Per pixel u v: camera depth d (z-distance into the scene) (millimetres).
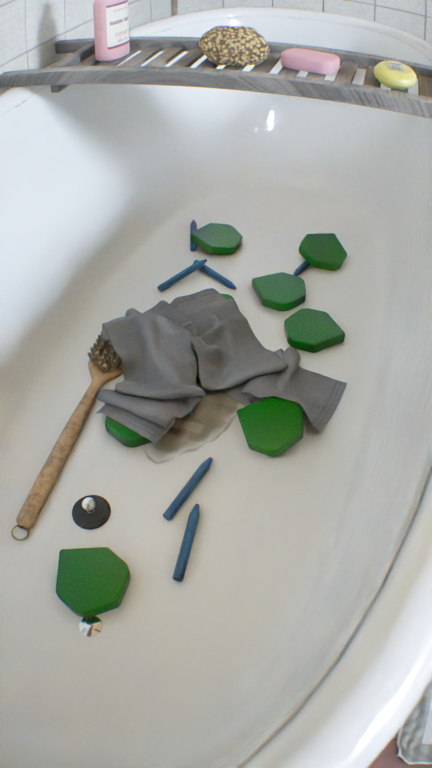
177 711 654
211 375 1010
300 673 575
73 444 933
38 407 986
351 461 904
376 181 1352
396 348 979
